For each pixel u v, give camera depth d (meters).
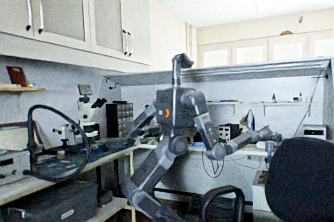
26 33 1.566
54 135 2.155
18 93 1.847
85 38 2.032
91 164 1.688
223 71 2.153
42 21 1.630
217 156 1.404
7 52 1.489
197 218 1.880
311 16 4.584
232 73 2.257
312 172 1.186
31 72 1.952
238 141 1.505
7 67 1.770
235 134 2.247
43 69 2.049
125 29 2.545
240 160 2.473
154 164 1.510
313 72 2.091
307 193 1.188
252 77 2.316
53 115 2.143
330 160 1.127
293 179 1.257
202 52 5.482
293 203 1.241
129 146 2.161
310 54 4.665
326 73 1.993
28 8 1.540
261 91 2.328
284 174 1.300
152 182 1.485
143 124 1.833
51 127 2.126
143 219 2.410
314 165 1.184
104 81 2.690
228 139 2.173
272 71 2.141
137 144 2.259
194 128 2.634
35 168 1.541
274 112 2.302
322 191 1.134
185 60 1.599
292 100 2.232
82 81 2.447
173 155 1.585
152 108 1.801
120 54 2.470
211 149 1.415
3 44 1.469
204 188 2.660
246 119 2.187
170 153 1.575
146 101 2.838
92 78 2.575
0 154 1.307
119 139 2.135
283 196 1.286
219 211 2.327
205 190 2.658
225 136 2.194
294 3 4.185
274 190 1.329
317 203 1.143
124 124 2.793
